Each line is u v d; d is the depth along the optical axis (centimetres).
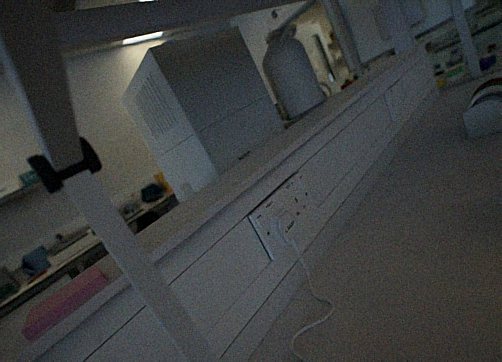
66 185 15.8
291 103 95.8
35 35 8.6
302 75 92.4
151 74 70.4
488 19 214.9
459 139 66.9
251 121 82.6
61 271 213.1
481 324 28.1
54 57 9.6
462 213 43.7
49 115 11.6
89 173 16.7
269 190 46.1
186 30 394.8
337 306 39.6
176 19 43.8
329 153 58.4
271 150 51.1
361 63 134.0
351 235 53.7
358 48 131.6
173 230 33.6
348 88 83.6
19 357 22.3
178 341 17.4
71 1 230.7
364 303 37.7
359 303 38.1
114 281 27.3
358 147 66.3
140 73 74.0
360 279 42.1
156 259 30.2
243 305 39.8
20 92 10.2
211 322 36.5
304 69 92.6
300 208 49.0
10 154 257.7
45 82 10.2
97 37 36.0
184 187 61.6
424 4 107.5
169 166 91.6
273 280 44.0
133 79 78.5
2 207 249.2
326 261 50.4
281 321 42.6
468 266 34.7
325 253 52.7
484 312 28.9
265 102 87.4
